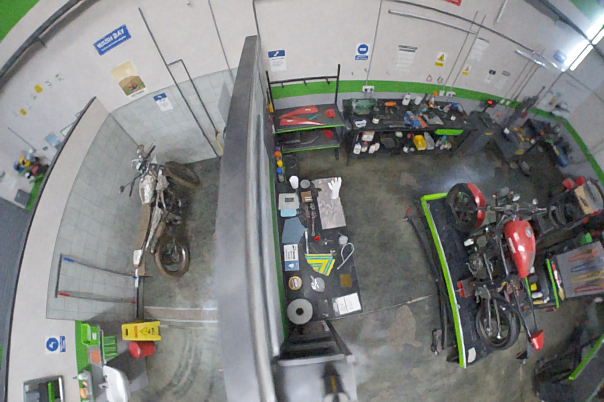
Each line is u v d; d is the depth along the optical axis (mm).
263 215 973
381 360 2068
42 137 1678
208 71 2028
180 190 3256
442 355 1989
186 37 1553
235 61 1994
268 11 1508
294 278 1674
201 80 2109
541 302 1580
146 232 1981
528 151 3175
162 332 2246
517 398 1341
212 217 3006
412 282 2475
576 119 2275
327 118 2633
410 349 2090
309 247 1873
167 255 2391
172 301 2454
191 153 3291
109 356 1283
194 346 2189
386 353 2102
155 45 1467
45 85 1095
